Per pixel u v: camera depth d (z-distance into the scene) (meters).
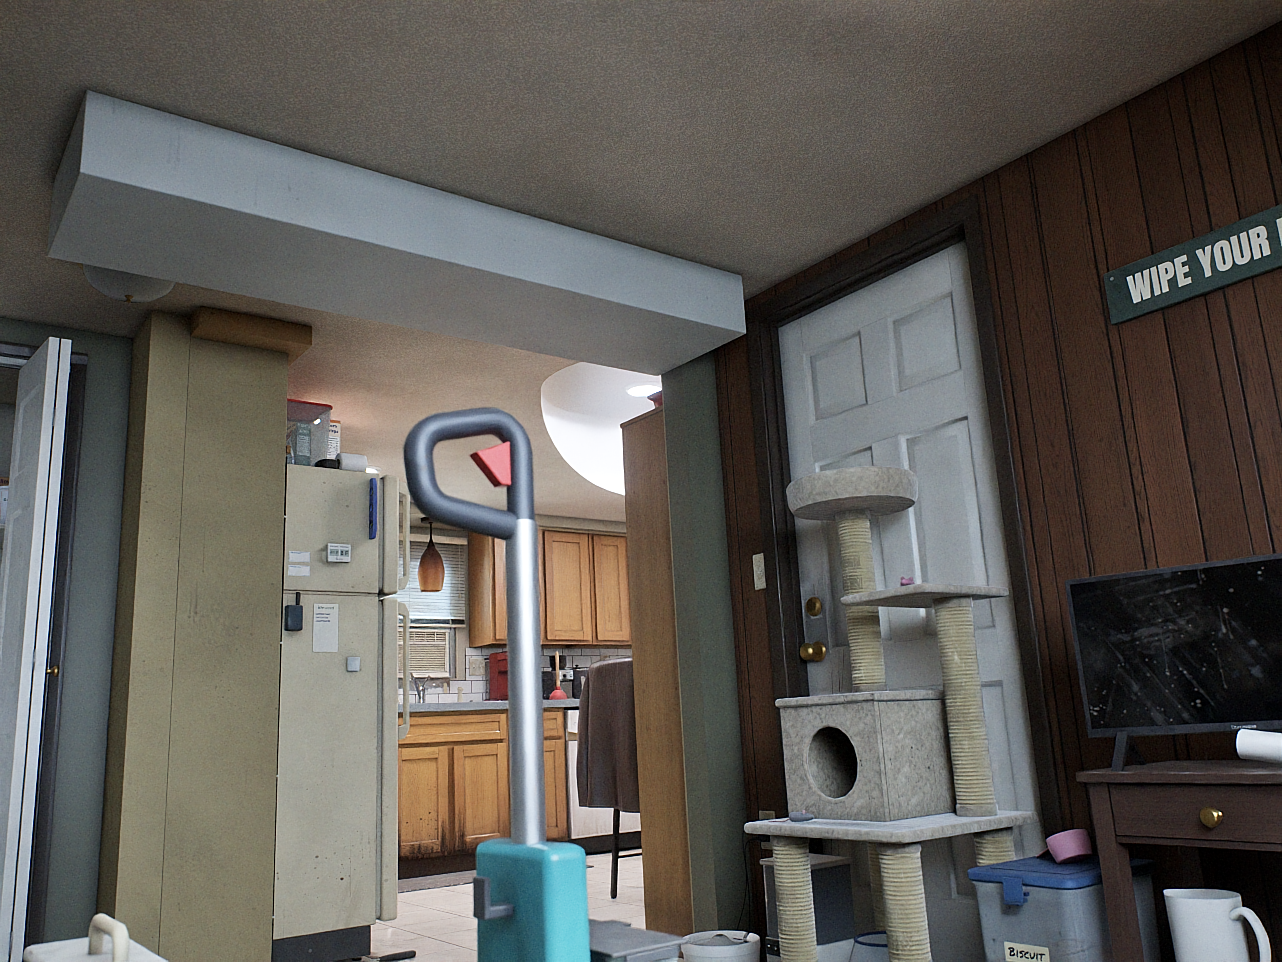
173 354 3.414
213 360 3.488
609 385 4.378
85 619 3.356
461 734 5.922
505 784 6.014
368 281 2.812
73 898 3.174
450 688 6.616
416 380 4.198
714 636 3.407
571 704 6.375
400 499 6.241
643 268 3.121
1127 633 2.094
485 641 6.591
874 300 3.202
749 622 3.399
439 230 2.722
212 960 3.101
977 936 2.702
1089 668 2.126
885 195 2.903
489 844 0.986
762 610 3.355
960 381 2.915
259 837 3.251
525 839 0.951
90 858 3.222
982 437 2.838
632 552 3.795
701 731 3.315
